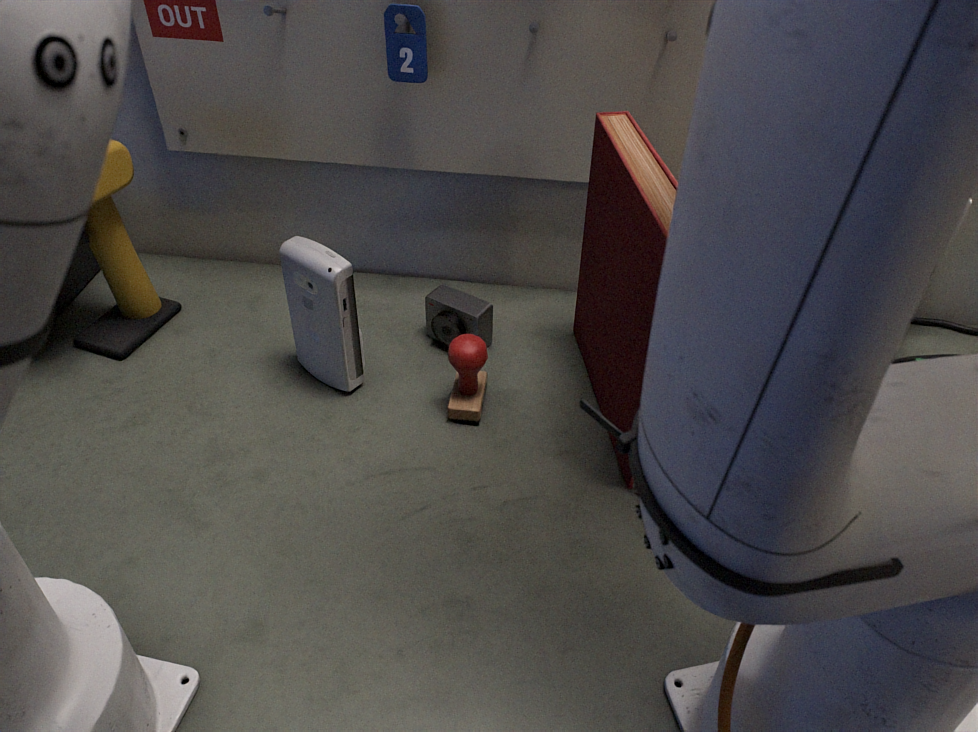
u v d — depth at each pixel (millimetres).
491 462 607
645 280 508
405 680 475
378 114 677
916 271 156
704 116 180
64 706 380
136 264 689
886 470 236
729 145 170
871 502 232
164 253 817
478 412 627
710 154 178
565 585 527
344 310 609
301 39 644
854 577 229
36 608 362
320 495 580
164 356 693
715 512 217
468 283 785
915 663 307
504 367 691
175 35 654
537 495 584
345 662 483
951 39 128
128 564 532
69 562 532
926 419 246
